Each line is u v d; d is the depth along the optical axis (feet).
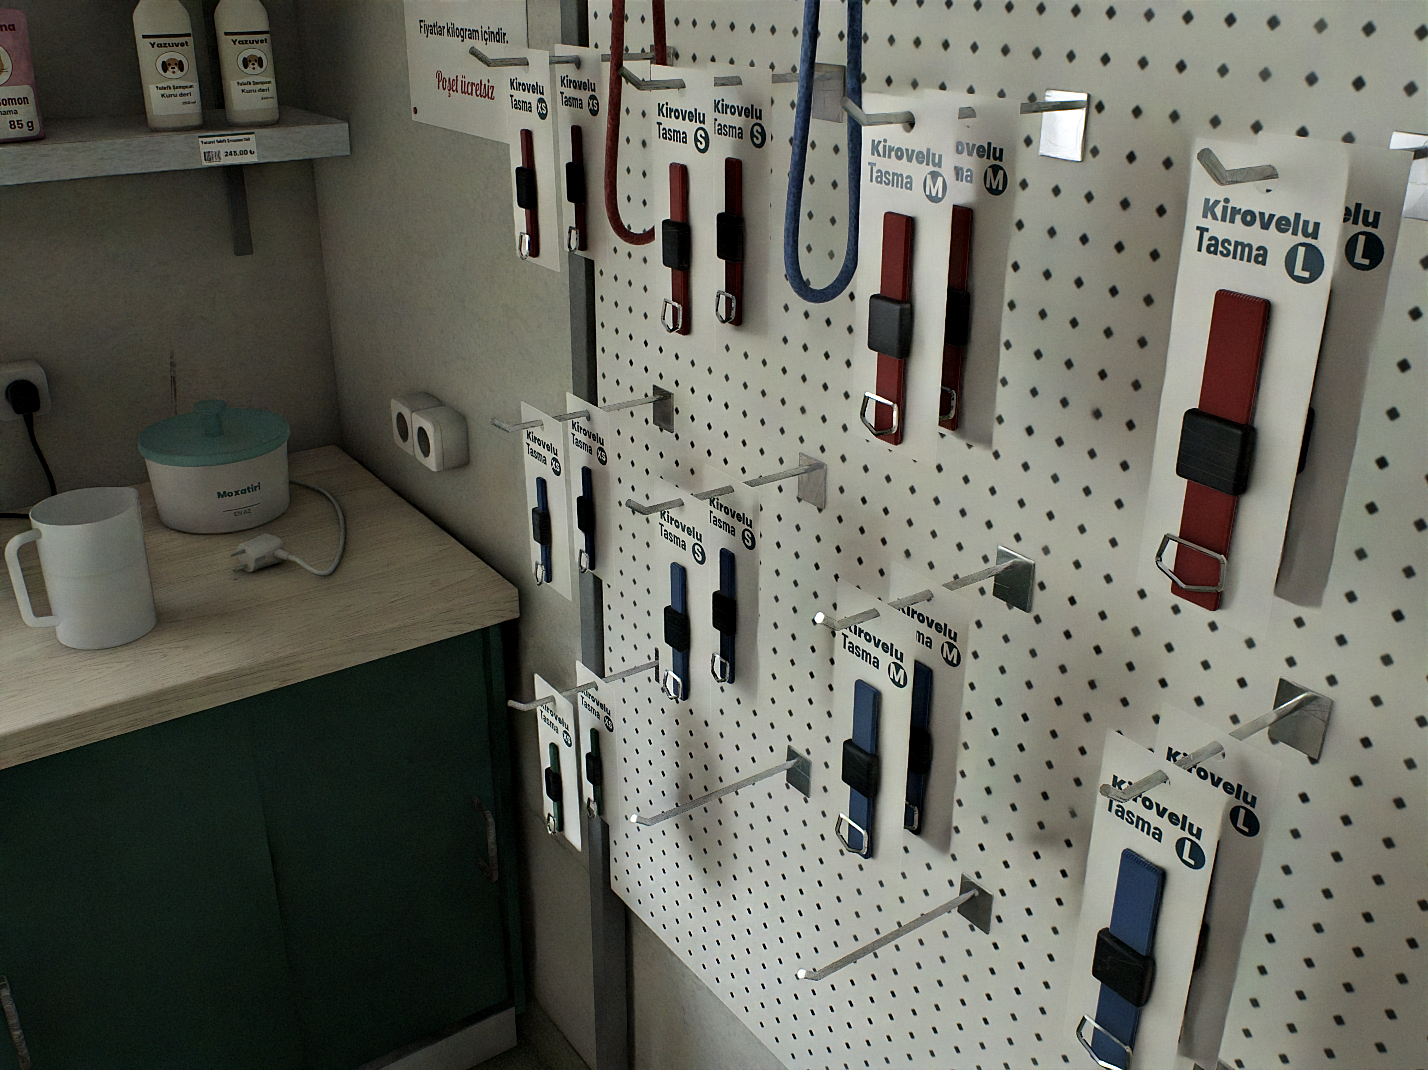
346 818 5.256
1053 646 2.799
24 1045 4.568
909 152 2.246
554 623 5.095
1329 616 2.245
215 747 4.764
